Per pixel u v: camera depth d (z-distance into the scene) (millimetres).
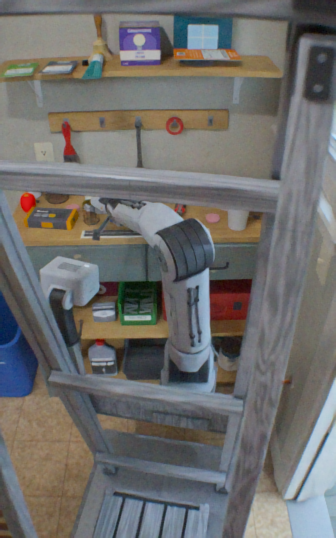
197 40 1353
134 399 897
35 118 1547
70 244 1453
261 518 1575
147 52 1275
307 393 1311
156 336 1767
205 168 1703
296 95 352
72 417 1154
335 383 1149
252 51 1430
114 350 1907
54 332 874
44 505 1602
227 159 1682
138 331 1773
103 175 471
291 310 451
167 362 1134
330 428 1294
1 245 642
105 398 1160
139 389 896
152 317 1767
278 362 487
